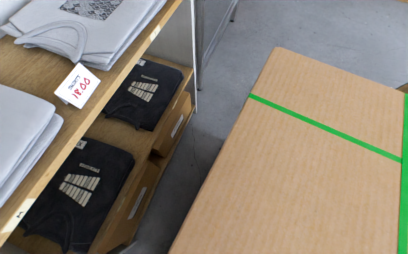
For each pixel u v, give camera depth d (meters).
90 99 0.329
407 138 0.337
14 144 0.250
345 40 1.661
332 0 1.926
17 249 0.514
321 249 0.258
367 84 0.391
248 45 1.601
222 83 1.413
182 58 0.795
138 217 0.877
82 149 0.617
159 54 0.830
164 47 0.774
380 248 0.261
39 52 0.375
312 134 0.336
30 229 0.517
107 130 0.686
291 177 0.301
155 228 0.978
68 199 0.554
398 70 1.517
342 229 0.270
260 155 0.316
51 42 0.351
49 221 0.530
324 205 0.284
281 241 0.261
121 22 0.370
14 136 0.255
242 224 0.270
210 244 0.258
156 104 0.702
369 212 0.281
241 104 1.333
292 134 0.335
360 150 0.325
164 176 1.097
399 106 0.368
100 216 0.531
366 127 0.345
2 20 0.386
